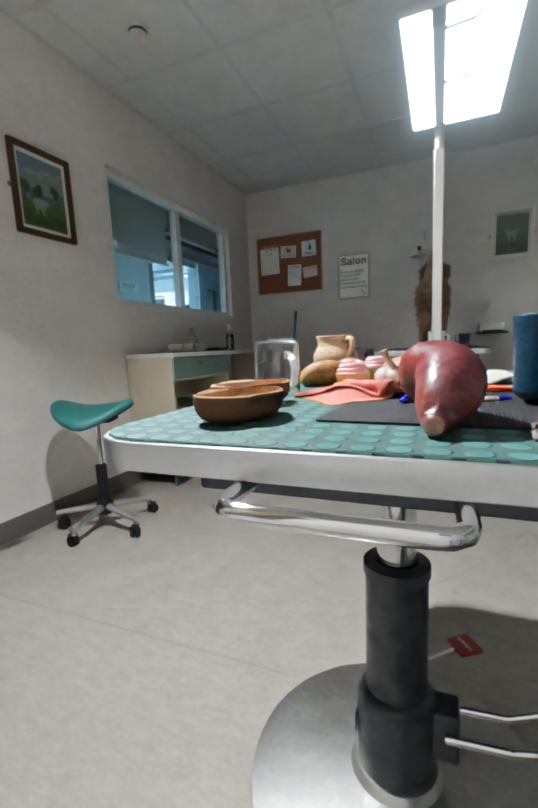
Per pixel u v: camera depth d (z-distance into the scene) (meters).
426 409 0.356
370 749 0.787
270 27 2.097
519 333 0.480
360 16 2.053
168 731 0.968
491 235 3.553
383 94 2.703
